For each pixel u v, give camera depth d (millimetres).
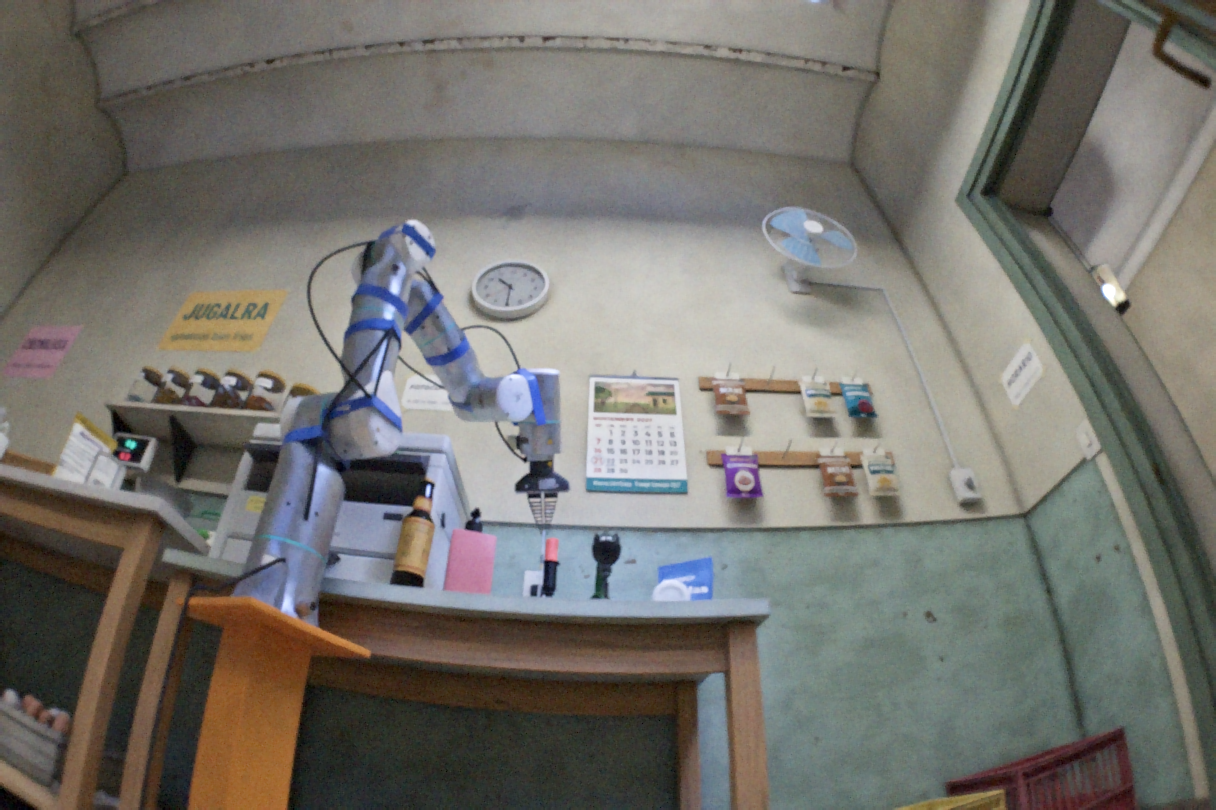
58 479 887
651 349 2039
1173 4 291
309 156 2966
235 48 2536
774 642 1379
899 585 1477
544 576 1324
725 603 852
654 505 1641
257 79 2706
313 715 1183
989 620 1387
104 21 2137
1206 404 2709
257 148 3025
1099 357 1337
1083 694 1162
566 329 2086
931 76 2145
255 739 565
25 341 1952
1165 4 318
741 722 747
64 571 1243
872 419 1872
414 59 2724
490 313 2105
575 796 1118
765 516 1626
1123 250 3441
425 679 1227
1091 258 3554
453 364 1230
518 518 1596
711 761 1178
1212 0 243
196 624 1286
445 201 2621
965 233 2030
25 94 1909
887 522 1614
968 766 1112
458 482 1249
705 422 1841
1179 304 2986
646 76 2860
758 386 1932
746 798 670
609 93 2948
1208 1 248
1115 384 1267
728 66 2761
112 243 2459
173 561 820
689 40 2631
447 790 1104
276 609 622
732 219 2608
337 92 2871
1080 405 1387
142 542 853
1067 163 1783
